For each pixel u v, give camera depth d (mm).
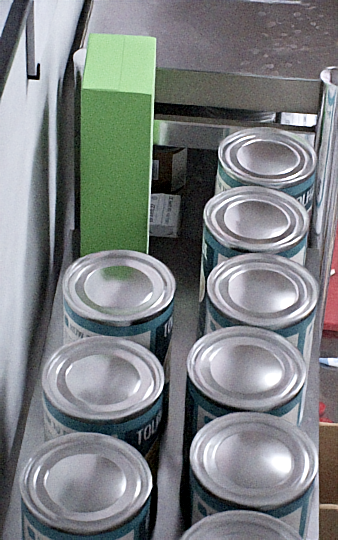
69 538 1142
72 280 1374
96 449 1206
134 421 1244
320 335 1812
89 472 1186
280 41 1688
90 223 1534
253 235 1443
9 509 1368
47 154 1565
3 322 1348
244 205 1481
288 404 1269
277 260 1414
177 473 1415
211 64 1640
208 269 1471
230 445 1218
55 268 1720
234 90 1642
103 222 1533
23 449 1428
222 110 2225
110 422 1234
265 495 1177
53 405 1247
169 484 1403
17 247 1399
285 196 1495
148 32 1687
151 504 1334
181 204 2028
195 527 1142
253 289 1379
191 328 1581
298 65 1649
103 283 1373
